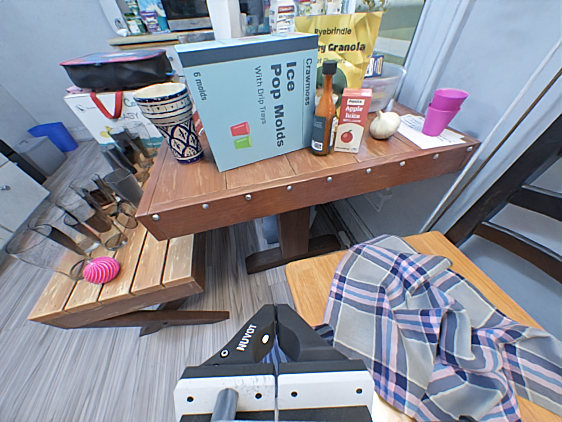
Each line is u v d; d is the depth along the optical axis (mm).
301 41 298
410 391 267
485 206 391
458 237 449
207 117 312
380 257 429
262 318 140
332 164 384
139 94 340
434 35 498
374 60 528
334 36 373
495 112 428
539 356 299
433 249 452
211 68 273
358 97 335
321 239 1125
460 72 474
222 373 87
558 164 358
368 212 1002
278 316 142
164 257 627
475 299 369
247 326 131
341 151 416
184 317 795
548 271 349
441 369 305
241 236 1257
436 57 502
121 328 920
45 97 2052
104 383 783
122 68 863
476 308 360
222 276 1074
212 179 371
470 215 418
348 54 380
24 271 1163
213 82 285
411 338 330
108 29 1842
